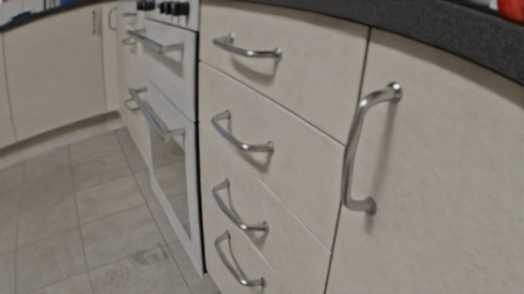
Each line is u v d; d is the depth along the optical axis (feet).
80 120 6.356
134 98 3.409
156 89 3.307
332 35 1.181
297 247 1.930
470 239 1.029
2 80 4.594
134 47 4.003
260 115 1.817
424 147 1.056
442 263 1.154
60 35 4.767
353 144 1.110
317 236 1.737
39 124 5.687
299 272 1.996
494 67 0.695
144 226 4.772
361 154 1.305
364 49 1.091
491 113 0.819
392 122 1.125
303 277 1.976
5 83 4.677
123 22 4.389
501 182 0.875
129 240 4.560
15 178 5.567
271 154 1.837
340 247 1.610
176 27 2.403
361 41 1.084
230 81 1.978
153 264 4.303
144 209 5.031
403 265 1.314
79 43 5.114
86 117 6.224
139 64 3.933
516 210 0.864
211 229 3.083
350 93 1.232
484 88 0.804
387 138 1.170
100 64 5.663
